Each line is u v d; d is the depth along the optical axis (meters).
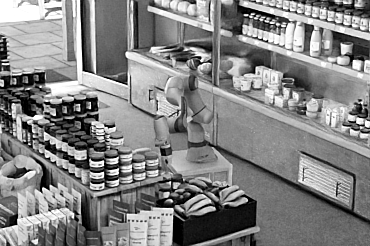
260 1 7.528
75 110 5.351
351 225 6.567
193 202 4.841
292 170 7.203
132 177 4.953
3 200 5.144
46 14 13.439
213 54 7.803
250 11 7.860
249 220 5.049
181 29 9.281
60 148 5.078
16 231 4.828
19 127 5.512
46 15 13.372
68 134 5.043
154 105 8.775
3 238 4.833
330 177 6.831
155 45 10.155
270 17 7.624
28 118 5.438
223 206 4.929
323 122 7.038
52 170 5.260
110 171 4.819
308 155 7.017
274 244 6.252
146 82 8.852
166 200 4.963
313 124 6.893
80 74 9.894
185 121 5.514
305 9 7.067
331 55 7.164
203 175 7.444
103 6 9.649
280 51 7.380
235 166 7.648
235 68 8.544
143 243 4.668
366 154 6.428
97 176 4.776
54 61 10.867
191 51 8.899
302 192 7.133
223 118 7.868
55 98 5.316
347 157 6.629
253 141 7.564
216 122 7.953
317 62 7.033
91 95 5.361
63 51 10.946
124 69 10.028
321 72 7.637
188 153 6.140
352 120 6.858
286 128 7.155
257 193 7.100
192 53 8.914
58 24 12.809
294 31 7.241
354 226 6.552
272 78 7.853
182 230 4.794
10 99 5.558
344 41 7.343
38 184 5.279
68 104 5.281
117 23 9.809
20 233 4.692
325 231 6.464
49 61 10.863
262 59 8.269
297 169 7.125
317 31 7.039
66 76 10.246
